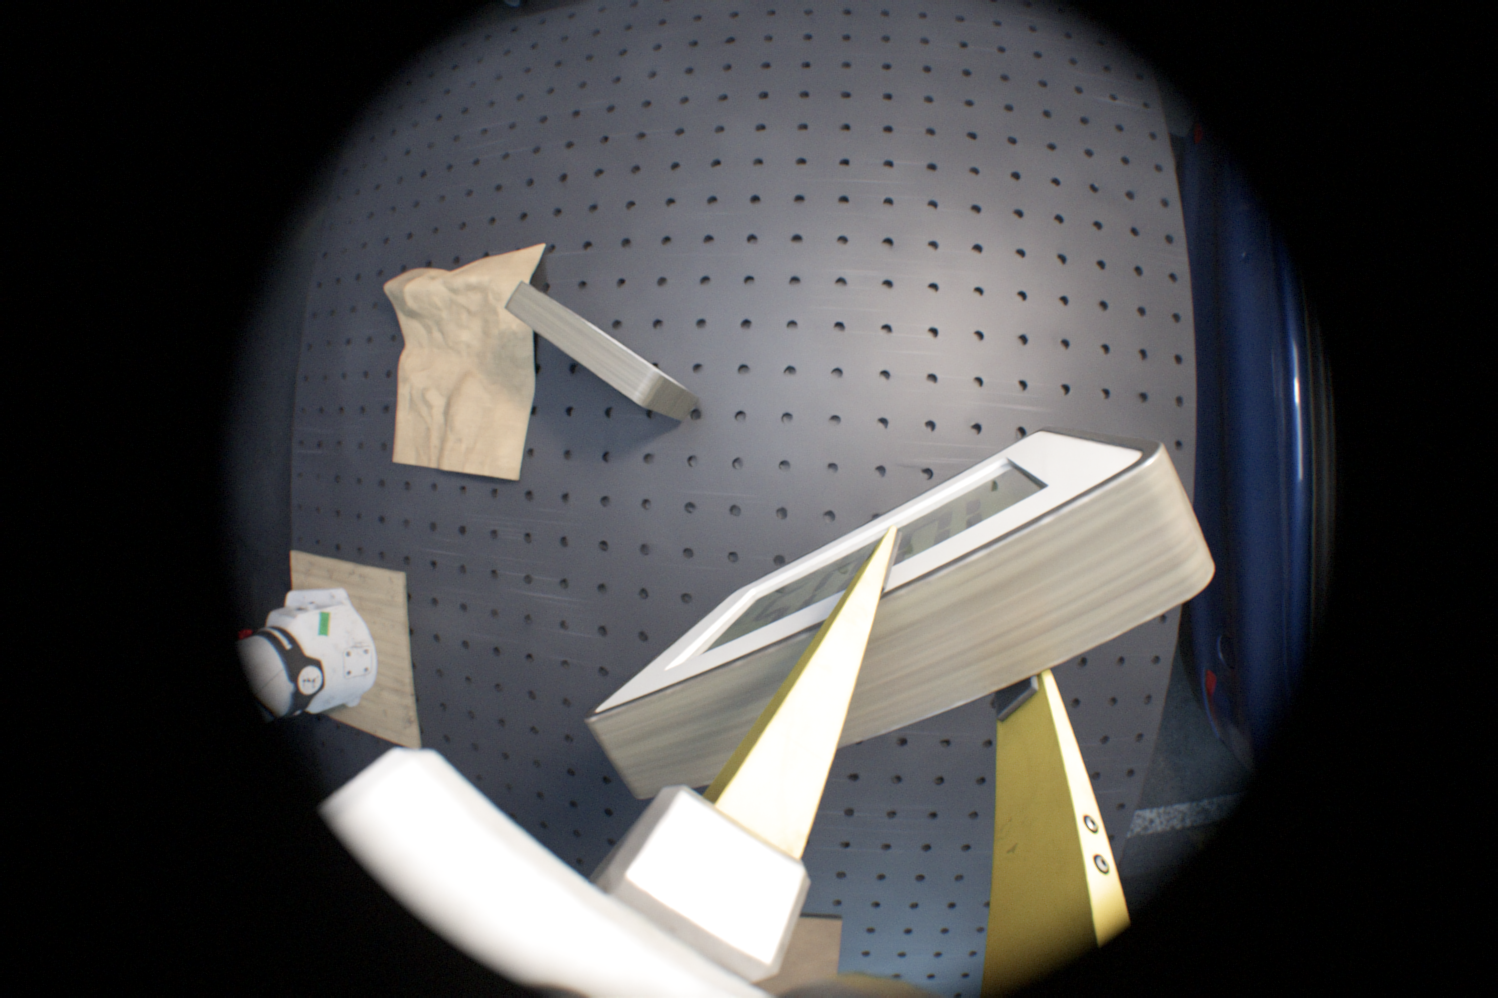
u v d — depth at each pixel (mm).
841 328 537
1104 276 494
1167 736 1168
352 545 597
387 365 586
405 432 577
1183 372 485
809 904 538
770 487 535
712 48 534
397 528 587
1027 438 207
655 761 135
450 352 570
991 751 514
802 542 533
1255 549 627
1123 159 491
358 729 606
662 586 549
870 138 518
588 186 552
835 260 524
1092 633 94
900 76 512
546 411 560
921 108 511
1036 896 58
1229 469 678
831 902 535
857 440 525
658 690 133
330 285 599
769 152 530
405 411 581
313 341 603
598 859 566
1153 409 491
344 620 561
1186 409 486
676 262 542
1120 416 495
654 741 134
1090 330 497
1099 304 506
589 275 553
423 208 579
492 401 560
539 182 559
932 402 517
